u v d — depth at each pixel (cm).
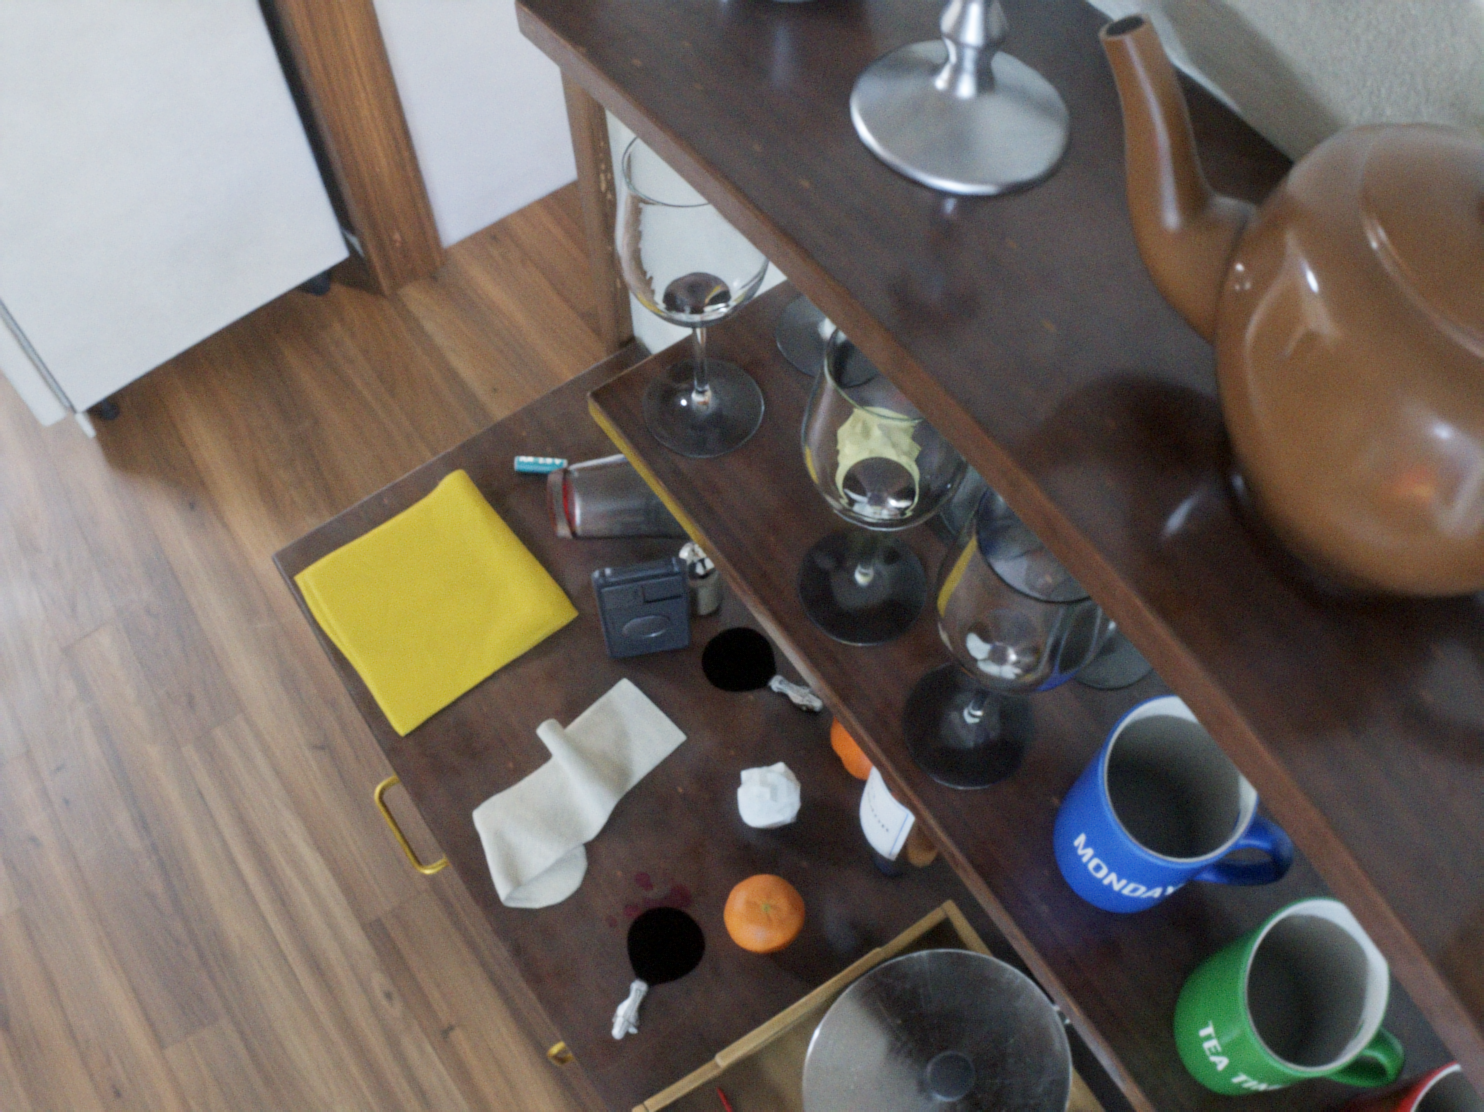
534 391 235.3
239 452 238.0
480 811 105.7
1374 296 25.5
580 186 118.0
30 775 208.2
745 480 73.2
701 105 47.2
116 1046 180.9
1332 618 32.6
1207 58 43.8
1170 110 31.1
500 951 182.5
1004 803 60.9
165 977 186.3
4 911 195.2
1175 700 52.4
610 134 107.4
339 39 200.8
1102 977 55.2
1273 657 32.4
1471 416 23.9
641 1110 87.6
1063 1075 71.4
